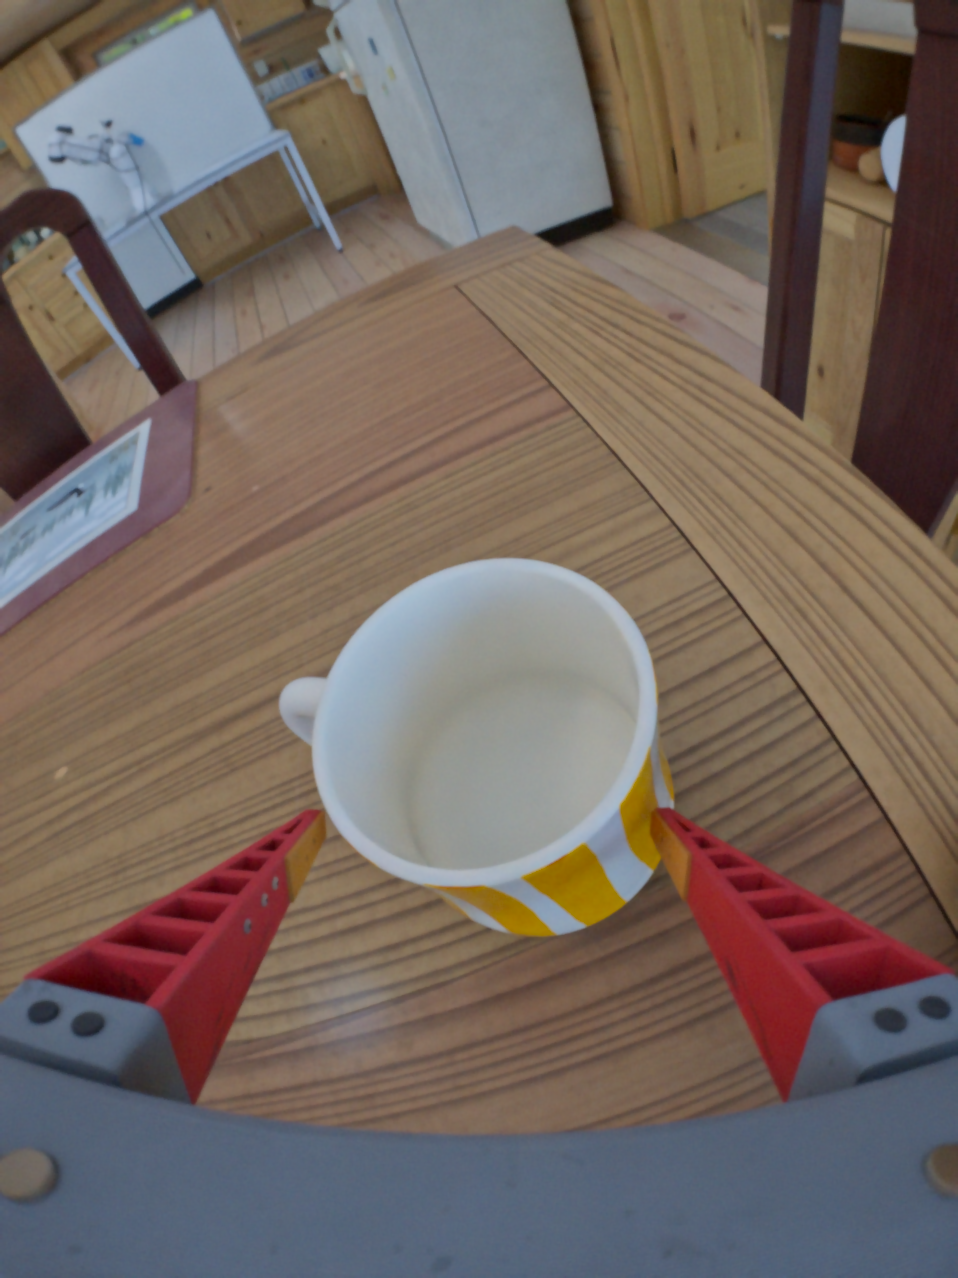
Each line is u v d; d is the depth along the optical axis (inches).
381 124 80.51
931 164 10.05
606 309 14.87
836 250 31.26
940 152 9.60
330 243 121.18
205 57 89.86
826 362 38.84
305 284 108.37
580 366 13.66
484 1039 6.84
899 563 8.56
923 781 6.81
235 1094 7.11
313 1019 7.52
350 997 7.58
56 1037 2.09
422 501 12.56
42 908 9.85
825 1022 2.35
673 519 10.39
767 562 9.34
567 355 14.08
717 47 59.00
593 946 7.13
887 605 8.27
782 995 2.81
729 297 64.57
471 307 17.03
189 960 2.92
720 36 57.73
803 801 7.26
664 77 61.15
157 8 87.70
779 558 9.31
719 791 7.71
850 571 8.77
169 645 12.66
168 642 12.73
